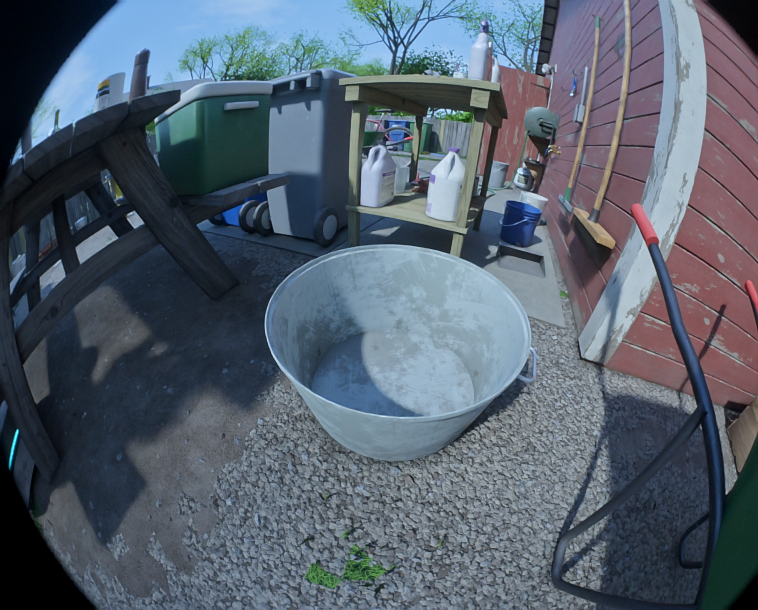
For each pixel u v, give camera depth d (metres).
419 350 0.794
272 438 0.527
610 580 0.264
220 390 0.595
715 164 0.302
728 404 0.597
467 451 0.562
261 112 0.614
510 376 0.439
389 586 0.314
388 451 0.461
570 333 0.948
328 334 0.733
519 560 0.355
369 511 0.434
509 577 0.326
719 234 0.395
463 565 0.354
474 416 0.434
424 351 0.793
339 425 0.408
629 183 0.648
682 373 0.671
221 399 0.575
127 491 0.277
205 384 0.596
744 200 0.281
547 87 3.051
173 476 0.374
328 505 0.430
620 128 0.625
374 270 0.746
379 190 1.054
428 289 0.776
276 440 0.526
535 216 1.452
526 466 0.533
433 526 0.422
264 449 0.501
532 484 0.495
